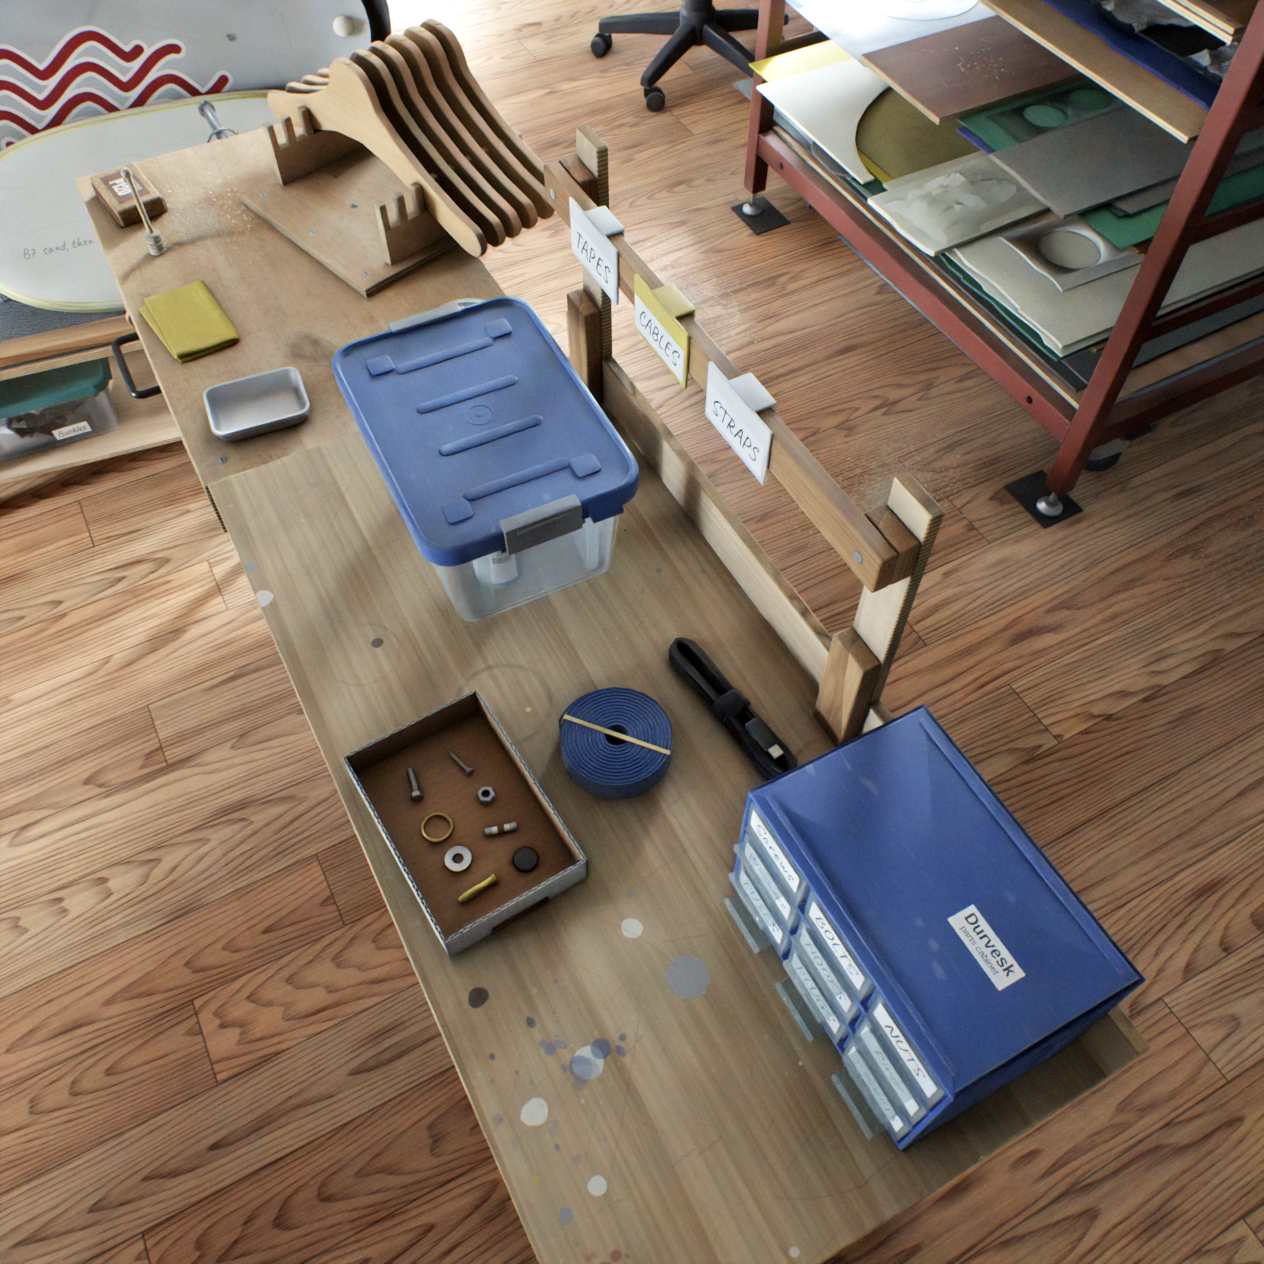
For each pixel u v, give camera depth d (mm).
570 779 906
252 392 1218
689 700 950
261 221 1404
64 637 1962
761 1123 756
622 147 2838
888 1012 666
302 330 1285
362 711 944
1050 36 1674
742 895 846
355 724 936
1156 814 1765
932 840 712
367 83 1264
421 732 916
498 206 1299
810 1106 762
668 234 2629
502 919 822
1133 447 2228
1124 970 664
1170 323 1843
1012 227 1986
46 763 1818
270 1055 1553
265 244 1377
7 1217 1437
